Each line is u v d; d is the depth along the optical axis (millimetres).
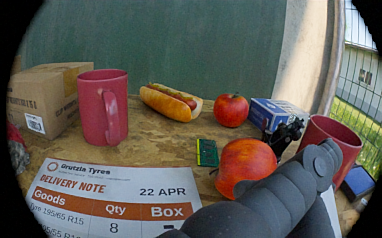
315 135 144
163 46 514
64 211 111
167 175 198
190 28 510
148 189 172
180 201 164
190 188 183
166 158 230
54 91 199
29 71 218
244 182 91
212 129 324
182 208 156
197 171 214
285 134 236
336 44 580
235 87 613
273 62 576
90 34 458
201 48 540
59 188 133
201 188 188
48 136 198
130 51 515
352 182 173
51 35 416
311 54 668
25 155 136
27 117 185
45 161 159
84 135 223
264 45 552
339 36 552
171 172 203
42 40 417
